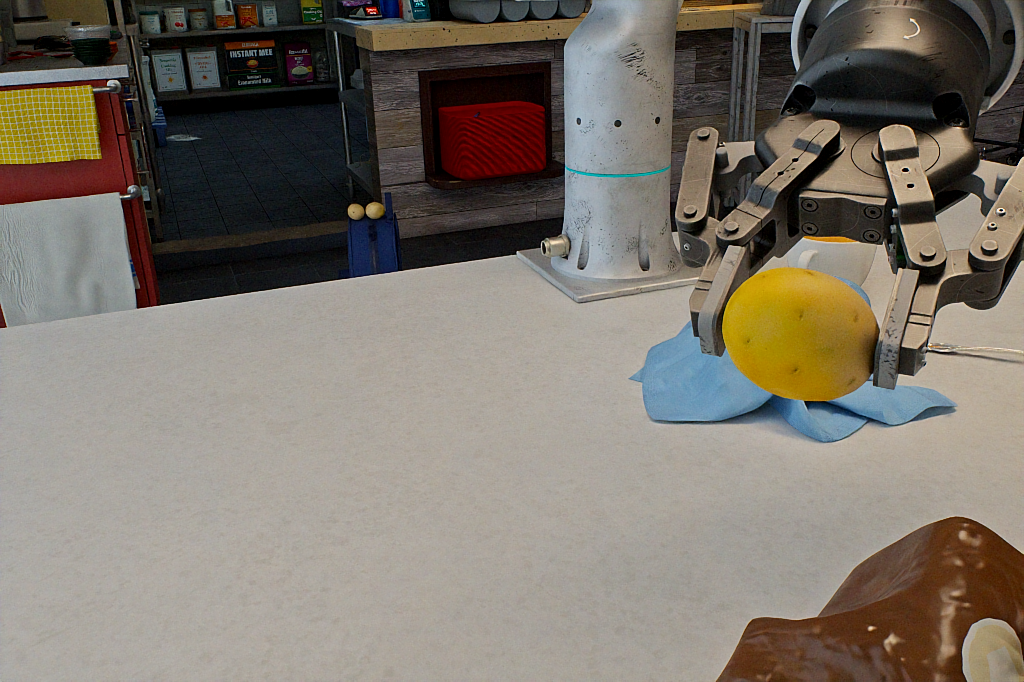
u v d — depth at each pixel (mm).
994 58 411
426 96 3734
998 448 712
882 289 1045
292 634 540
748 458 710
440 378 861
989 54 382
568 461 714
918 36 358
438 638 534
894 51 353
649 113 1017
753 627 498
